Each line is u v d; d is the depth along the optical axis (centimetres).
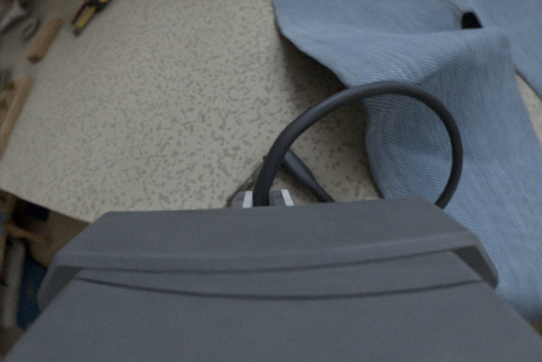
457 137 13.7
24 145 28.4
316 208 6.4
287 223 5.8
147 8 30.4
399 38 15.3
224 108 22.2
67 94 28.8
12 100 30.7
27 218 128.0
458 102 15.5
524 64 17.2
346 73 14.5
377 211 6.0
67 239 116.0
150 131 23.3
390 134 16.1
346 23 22.1
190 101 23.3
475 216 15.2
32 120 29.6
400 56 13.9
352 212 6.1
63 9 39.4
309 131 20.0
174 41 26.6
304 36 19.8
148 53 27.0
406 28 20.7
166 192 21.0
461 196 15.9
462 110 15.8
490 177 15.7
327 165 18.9
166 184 21.2
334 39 18.1
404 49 14.2
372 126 14.8
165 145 22.4
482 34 13.6
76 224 117.2
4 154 29.5
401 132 16.1
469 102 15.6
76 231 116.0
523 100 15.7
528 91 16.8
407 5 21.2
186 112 23.0
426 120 15.9
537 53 17.2
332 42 17.7
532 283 12.5
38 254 118.2
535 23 17.9
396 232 5.0
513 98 15.6
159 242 5.1
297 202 18.6
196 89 23.6
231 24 25.4
